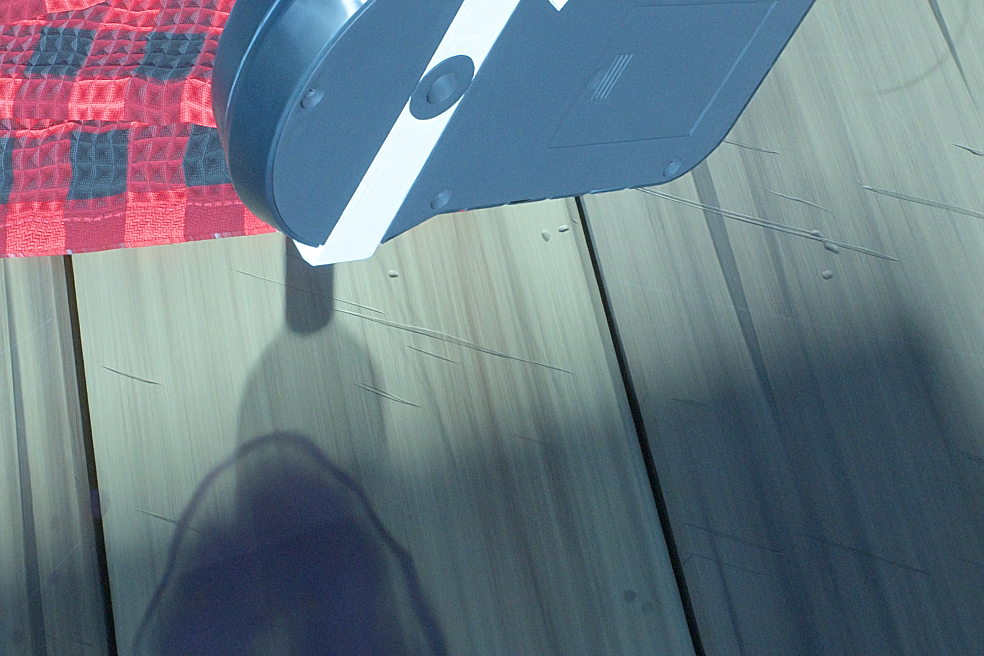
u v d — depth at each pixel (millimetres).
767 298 673
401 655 631
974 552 622
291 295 700
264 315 697
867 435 645
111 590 660
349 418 674
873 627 615
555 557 640
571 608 632
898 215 681
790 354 662
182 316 702
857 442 644
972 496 630
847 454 643
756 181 695
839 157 695
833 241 680
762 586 626
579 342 675
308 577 649
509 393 670
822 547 629
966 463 636
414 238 704
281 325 695
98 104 726
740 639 619
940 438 641
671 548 658
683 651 620
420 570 645
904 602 617
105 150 725
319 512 658
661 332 673
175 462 675
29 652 650
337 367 684
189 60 728
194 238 713
